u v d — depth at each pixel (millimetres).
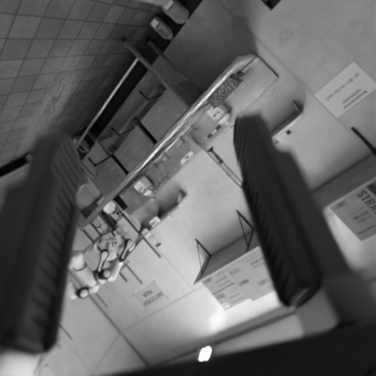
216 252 3162
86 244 4105
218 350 3387
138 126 2406
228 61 2546
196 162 2961
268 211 86
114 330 4309
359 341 53
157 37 2768
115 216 3689
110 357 4033
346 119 2274
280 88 2422
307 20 2206
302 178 93
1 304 67
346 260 73
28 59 1654
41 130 2485
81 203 3906
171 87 2193
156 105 2268
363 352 51
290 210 84
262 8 2317
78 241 4166
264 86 2448
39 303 79
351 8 2069
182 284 3513
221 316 3387
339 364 50
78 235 4127
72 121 2837
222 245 3103
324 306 68
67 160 113
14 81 1712
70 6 1573
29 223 82
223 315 3369
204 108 2605
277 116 2494
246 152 105
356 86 2181
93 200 3785
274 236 90
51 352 3646
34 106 2098
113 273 2568
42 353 78
